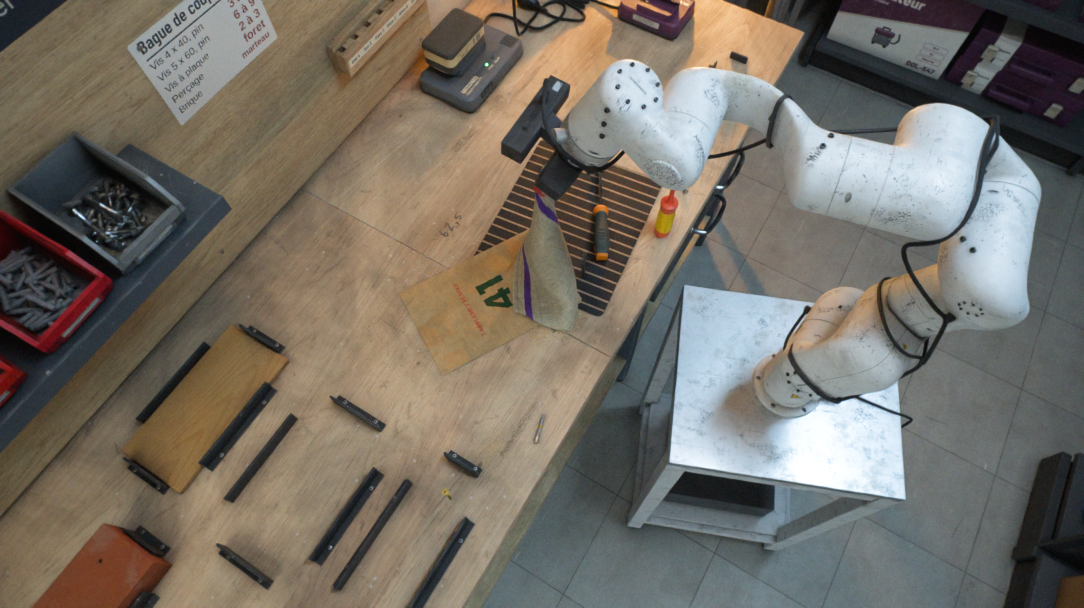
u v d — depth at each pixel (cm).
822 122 253.1
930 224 66.8
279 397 115.3
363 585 102.1
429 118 142.0
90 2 80.8
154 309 113.1
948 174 65.8
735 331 131.2
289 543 104.8
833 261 226.8
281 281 125.2
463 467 108.4
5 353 80.3
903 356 85.6
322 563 103.2
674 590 182.3
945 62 238.0
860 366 86.5
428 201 132.8
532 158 136.9
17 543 105.0
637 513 168.3
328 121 129.9
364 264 126.6
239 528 105.8
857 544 187.1
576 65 148.4
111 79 87.7
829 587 182.3
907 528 188.9
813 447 121.1
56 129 84.4
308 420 113.5
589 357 118.1
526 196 132.8
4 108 77.9
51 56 79.8
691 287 135.5
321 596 101.4
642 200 132.2
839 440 121.6
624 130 73.4
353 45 120.7
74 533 105.6
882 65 248.2
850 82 261.7
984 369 209.5
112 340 108.3
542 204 102.3
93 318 82.3
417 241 128.8
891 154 67.7
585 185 133.9
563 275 113.3
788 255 227.9
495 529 105.5
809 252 228.3
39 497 108.1
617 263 126.0
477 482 108.8
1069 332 214.7
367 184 134.7
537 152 137.6
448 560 103.3
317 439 112.0
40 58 78.8
